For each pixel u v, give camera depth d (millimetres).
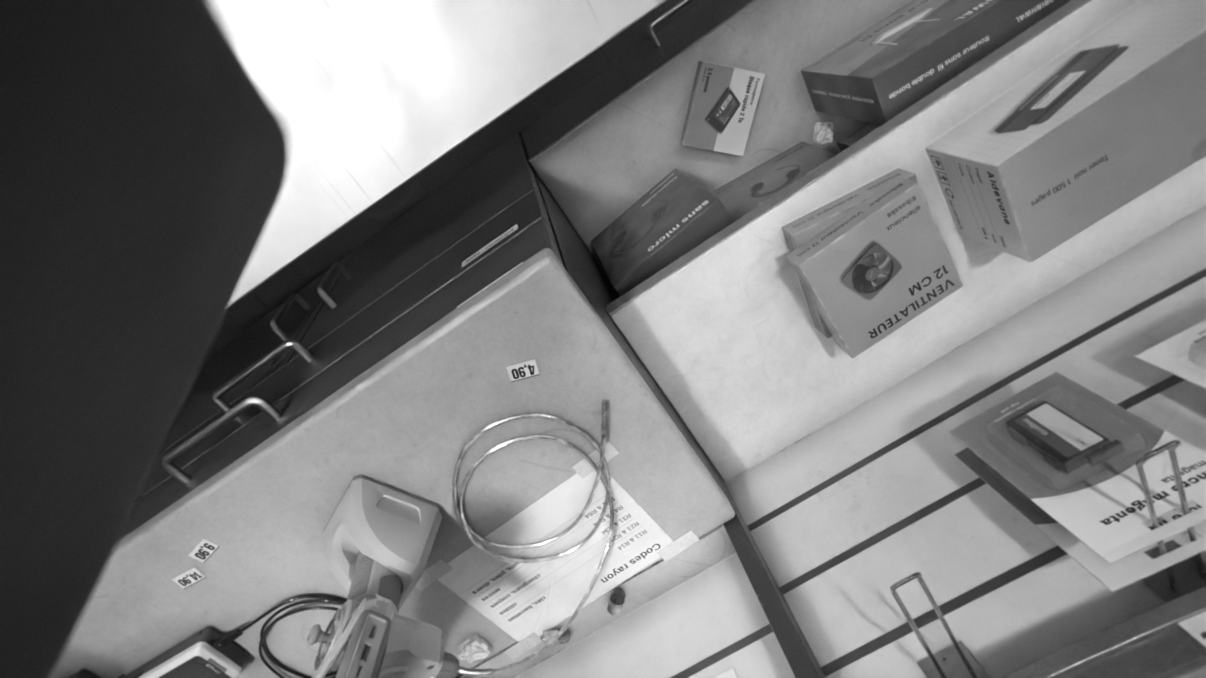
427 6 518
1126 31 560
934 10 827
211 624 646
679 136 956
